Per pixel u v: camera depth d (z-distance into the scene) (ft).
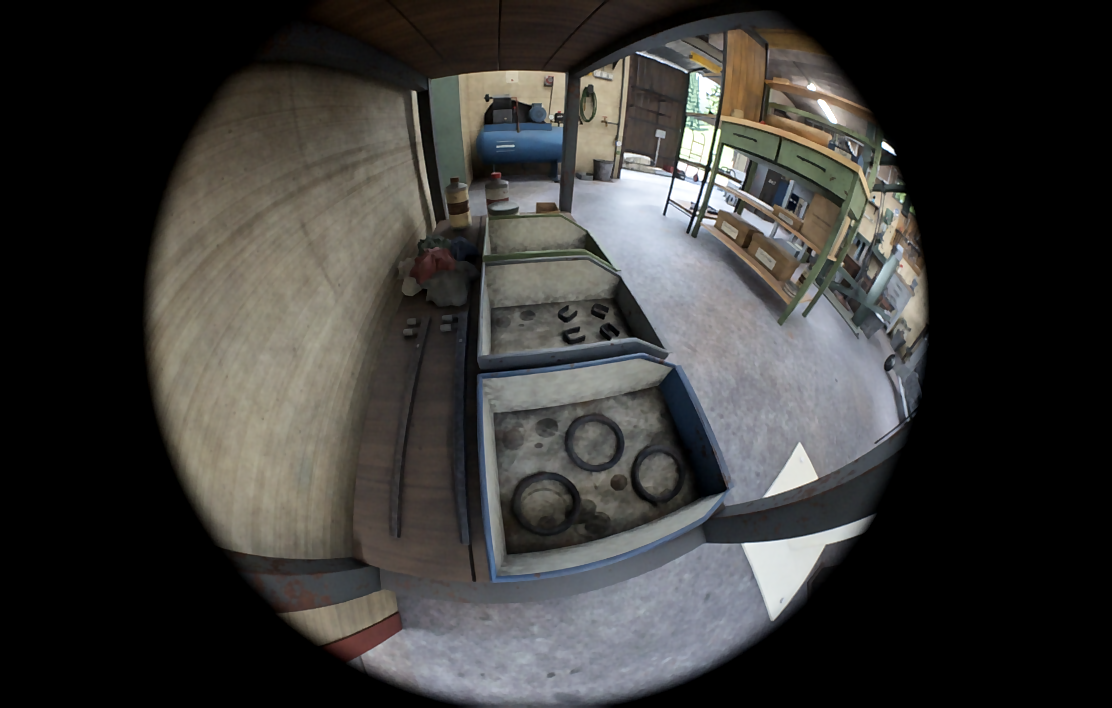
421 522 0.697
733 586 0.485
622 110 6.419
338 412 0.958
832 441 0.991
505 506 0.788
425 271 1.651
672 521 0.568
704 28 0.292
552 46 1.081
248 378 0.407
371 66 0.656
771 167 2.438
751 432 1.462
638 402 1.147
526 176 7.902
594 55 1.164
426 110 1.875
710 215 4.456
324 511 0.563
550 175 7.652
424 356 1.363
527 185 6.788
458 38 0.815
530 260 1.421
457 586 0.532
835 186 0.947
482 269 1.336
